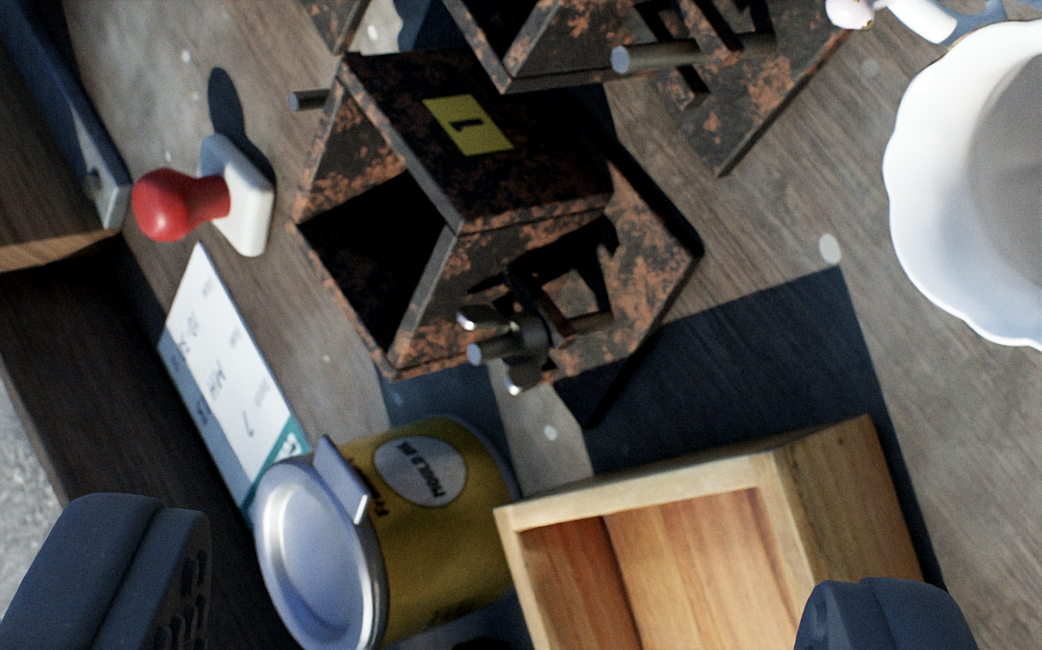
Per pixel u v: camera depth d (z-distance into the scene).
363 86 0.498
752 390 0.488
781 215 0.461
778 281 0.468
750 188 0.469
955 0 0.396
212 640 0.775
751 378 0.487
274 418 0.766
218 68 0.740
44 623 0.091
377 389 0.681
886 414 0.444
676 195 0.497
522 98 0.527
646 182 0.507
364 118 0.527
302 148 0.690
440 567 0.579
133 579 0.097
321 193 0.547
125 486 0.814
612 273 0.520
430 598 0.580
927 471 0.437
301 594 0.616
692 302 0.502
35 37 0.898
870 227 0.434
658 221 0.496
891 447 0.446
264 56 0.700
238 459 0.812
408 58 0.519
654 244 0.499
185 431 0.854
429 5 0.573
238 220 0.723
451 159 0.486
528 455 0.597
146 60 0.804
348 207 0.564
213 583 0.797
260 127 0.718
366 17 0.624
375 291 0.544
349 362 0.697
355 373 0.694
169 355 0.857
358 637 0.569
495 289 0.514
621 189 0.506
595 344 0.535
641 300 0.510
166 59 0.784
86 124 0.867
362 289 0.543
